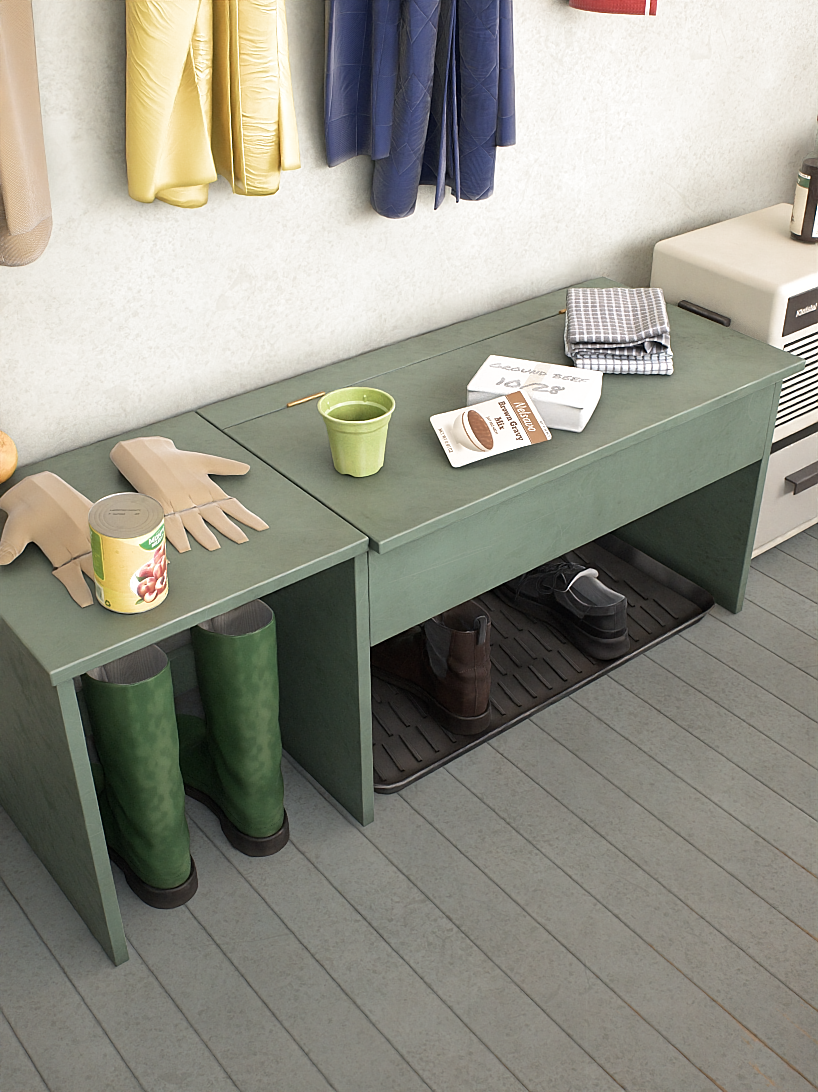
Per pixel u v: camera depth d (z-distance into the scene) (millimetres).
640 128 2019
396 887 1597
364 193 1730
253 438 1616
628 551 2201
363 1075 1374
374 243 1780
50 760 1382
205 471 1519
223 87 1420
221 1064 1385
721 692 1916
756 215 2107
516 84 1814
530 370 1684
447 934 1535
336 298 1781
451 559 1550
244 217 1626
